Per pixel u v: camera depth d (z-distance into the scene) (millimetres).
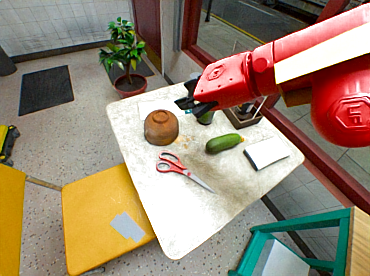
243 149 552
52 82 1750
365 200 614
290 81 185
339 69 140
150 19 1683
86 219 584
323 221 515
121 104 624
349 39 131
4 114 1408
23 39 1799
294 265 737
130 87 1448
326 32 146
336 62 133
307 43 157
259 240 881
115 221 593
